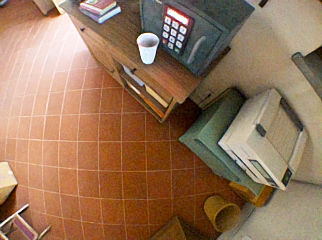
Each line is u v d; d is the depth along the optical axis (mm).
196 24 308
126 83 1186
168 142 1236
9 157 1046
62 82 1292
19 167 1040
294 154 422
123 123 1245
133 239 1001
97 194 1080
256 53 487
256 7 334
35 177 1043
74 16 552
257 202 869
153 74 494
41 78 1285
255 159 445
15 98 1204
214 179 1184
